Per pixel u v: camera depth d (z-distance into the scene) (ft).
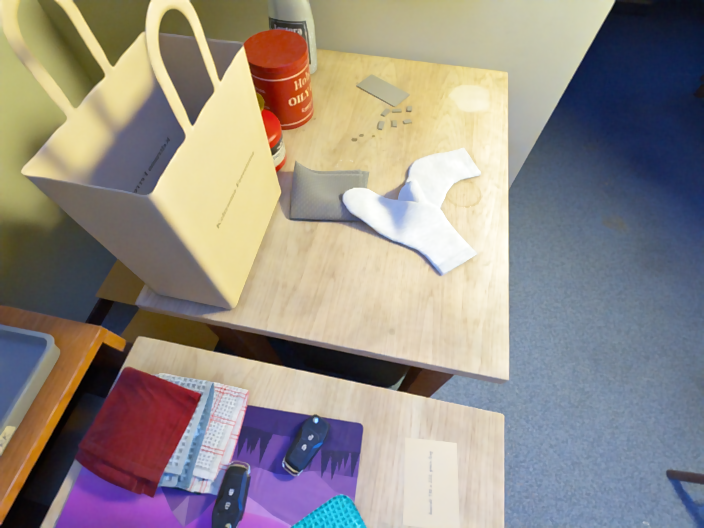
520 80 3.148
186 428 1.682
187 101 1.926
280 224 2.286
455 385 4.522
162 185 1.213
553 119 6.921
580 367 4.632
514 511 3.885
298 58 2.326
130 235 1.449
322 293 2.053
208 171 1.481
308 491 1.637
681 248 5.506
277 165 2.447
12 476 1.502
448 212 2.333
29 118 3.555
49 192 1.275
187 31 3.392
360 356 3.473
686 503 3.921
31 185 3.690
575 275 5.280
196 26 1.239
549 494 3.960
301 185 2.329
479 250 2.193
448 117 2.776
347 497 1.619
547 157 6.434
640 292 5.147
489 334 1.936
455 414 1.802
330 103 2.856
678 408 4.392
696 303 5.065
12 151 3.456
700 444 4.201
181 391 1.734
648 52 7.990
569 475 4.048
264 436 1.747
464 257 2.140
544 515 3.868
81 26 1.329
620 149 6.532
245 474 1.628
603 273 5.296
